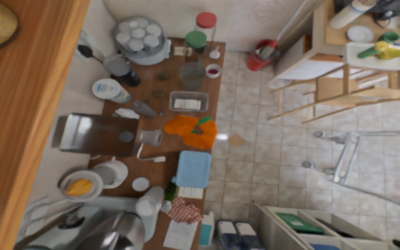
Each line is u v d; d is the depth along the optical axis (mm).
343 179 1283
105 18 569
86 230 463
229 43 1581
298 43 1310
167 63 676
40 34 174
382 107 1615
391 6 868
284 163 1504
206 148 611
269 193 1457
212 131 617
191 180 522
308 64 1302
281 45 1477
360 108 1609
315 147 1535
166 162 608
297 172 1493
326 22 919
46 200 434
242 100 1601
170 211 567
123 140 383
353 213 1441
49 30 175
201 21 513
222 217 1416
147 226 535
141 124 361
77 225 436
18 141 154
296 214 1340
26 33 174
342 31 911
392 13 875
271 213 1252
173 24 619
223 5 510
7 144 154
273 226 1200
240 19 1255
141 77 663
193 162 532
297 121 1575
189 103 622
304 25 1256
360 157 1526
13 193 148
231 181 1469
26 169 156
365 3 796
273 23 1265
